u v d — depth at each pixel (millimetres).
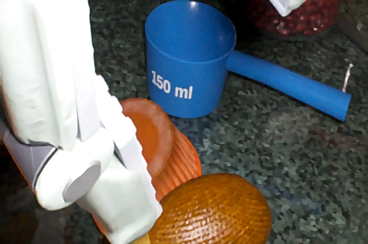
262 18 651
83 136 111
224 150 558
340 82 630
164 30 599
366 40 673
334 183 546
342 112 532
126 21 654
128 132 125
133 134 125
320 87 539
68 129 106
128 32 644
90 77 100
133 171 136
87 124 109
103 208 140
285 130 580
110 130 125
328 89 537
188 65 543
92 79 101
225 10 683
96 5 666
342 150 572
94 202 136
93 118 109
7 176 515
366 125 595
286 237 506
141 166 138
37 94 99
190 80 551
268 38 661
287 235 507
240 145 563
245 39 656
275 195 532
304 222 517
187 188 348
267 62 553
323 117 596
